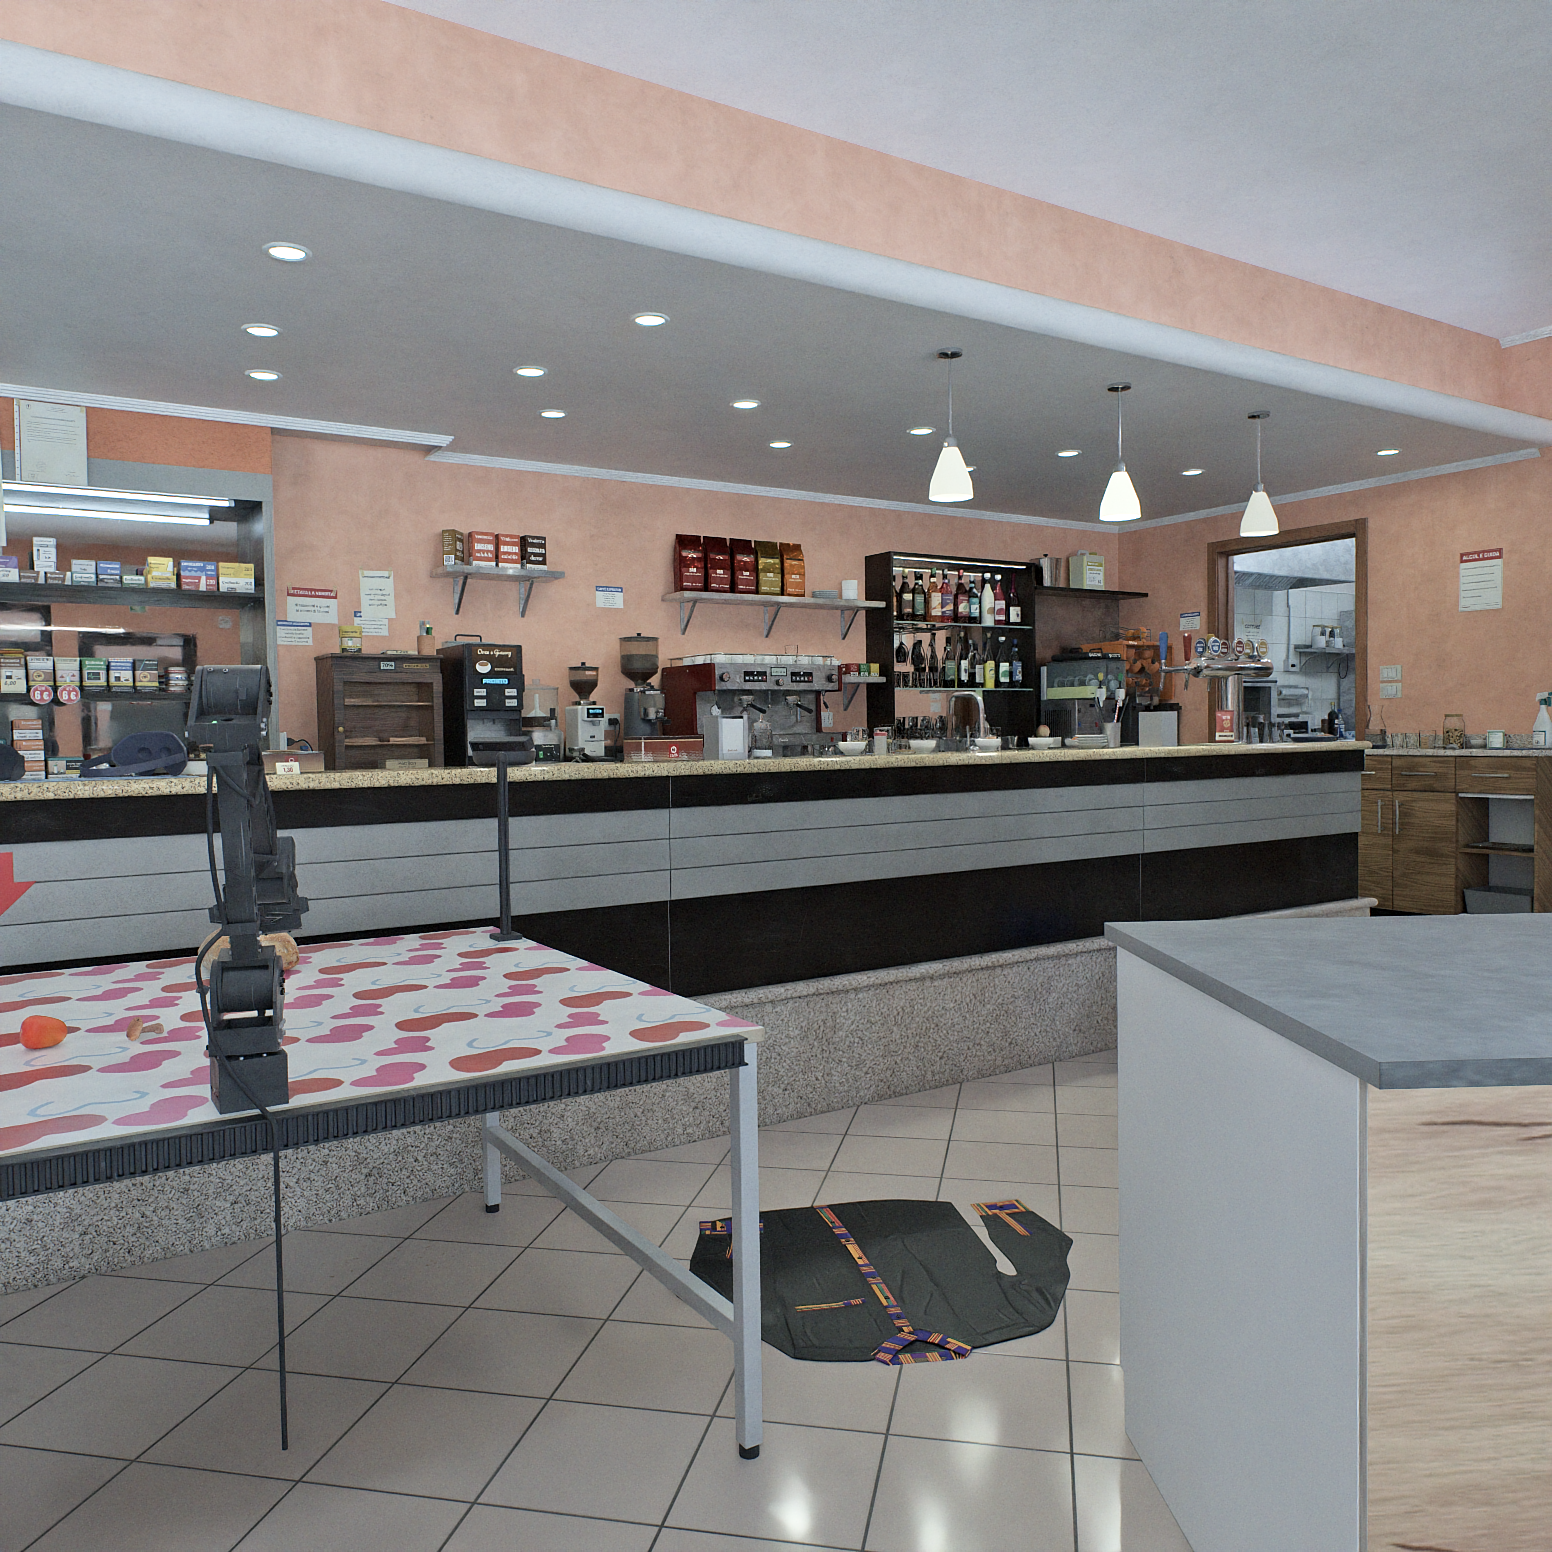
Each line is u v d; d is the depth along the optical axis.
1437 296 5.431
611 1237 2.440
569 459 5.858
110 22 2.797
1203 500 7.201
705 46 3.355
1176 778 4.711
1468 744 6.243
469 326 3.925
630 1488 1.949
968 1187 3.199
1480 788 5.915
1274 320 5.101
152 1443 2.094
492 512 5.821
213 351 4.138
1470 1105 1.280
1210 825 4.841
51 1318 2.553
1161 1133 1.882
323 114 3.051
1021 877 4.314
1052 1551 1.785
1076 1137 3.573
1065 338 4.143
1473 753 5.931
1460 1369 1.289
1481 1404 1.291
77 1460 2.048
